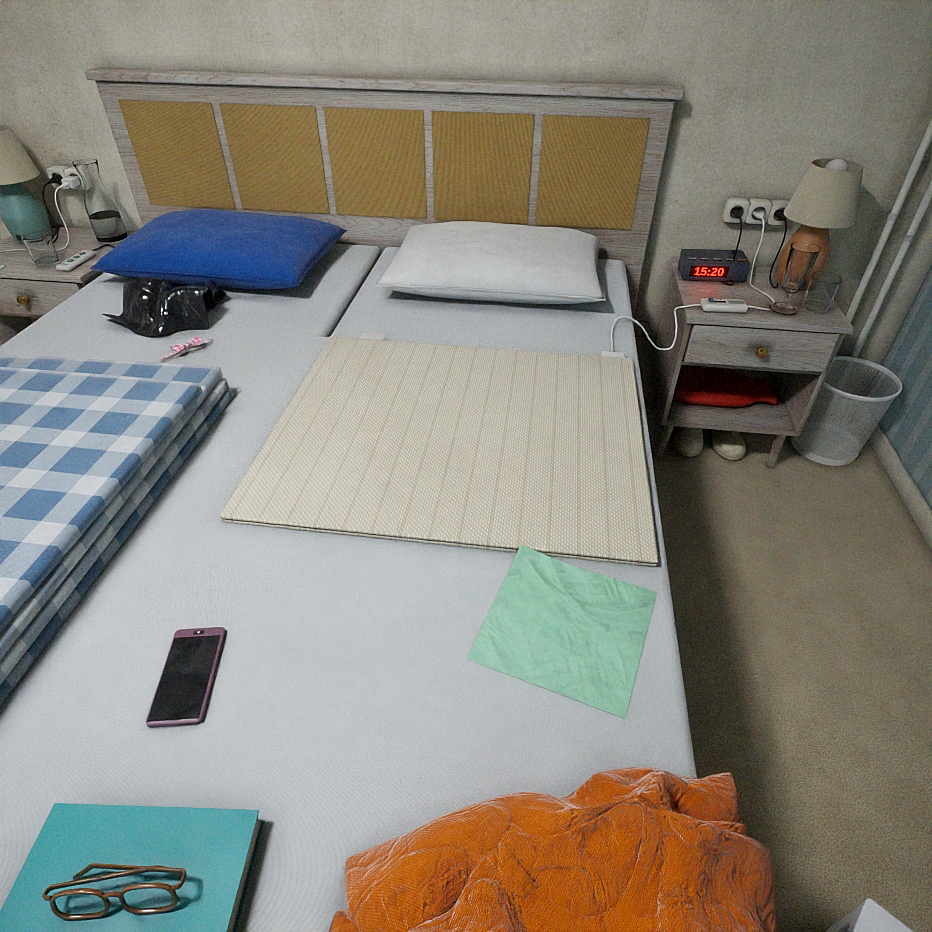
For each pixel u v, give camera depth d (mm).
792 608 1669
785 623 1633
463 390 1394
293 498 1124
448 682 867
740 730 1412
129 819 701
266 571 1016
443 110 1819
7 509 972
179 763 780
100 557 1005
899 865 1208
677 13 1654
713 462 2131
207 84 1859
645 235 1970
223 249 1738
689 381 2099
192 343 1533
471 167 1905
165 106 1910
